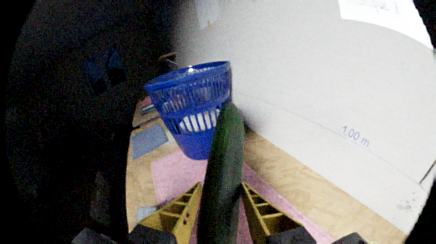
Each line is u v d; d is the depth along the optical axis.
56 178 0.995
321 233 0.148
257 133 0.534
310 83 0.249
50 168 0.904
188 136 0.374
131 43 2.084
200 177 0.382
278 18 0.235
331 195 0.223
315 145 0.291
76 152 1.708
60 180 1.003
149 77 2.623
